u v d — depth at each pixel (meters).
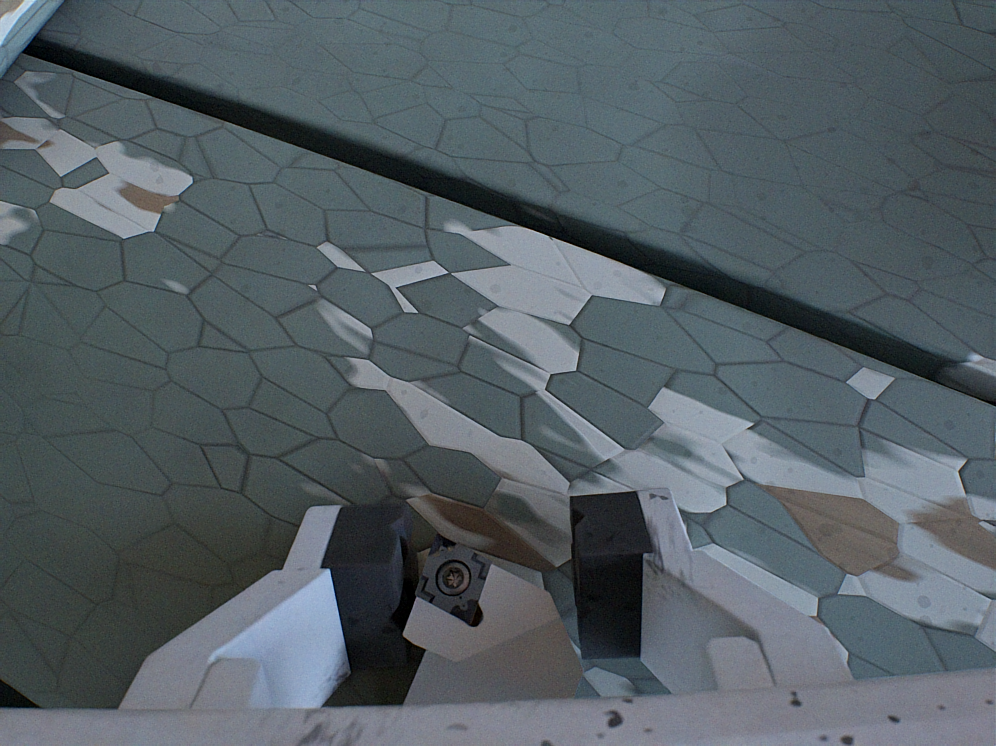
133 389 0.140
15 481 0.136
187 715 0.066
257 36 0.168
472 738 0.061
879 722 0.059
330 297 0.143
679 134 0.148
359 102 0.159
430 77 0.159
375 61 0.162
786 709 0.062
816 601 0.116
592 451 0.128
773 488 0.123
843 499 0.121
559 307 0.138
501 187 0.148
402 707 0.066
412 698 0.098
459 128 0.154
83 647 0.124
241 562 0.127
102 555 0.130
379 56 0.163
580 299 0.138
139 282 0.148
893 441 0.124
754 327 0.133
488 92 0.156
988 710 0.059
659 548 0.097
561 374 0.133
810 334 0.132
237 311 0.144
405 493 0.129
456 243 0.144
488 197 0.152
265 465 0.133
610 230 0.143
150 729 0.064
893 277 0.134
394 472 0.130
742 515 0.122
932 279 0.133
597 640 0.103
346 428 0.134
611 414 0.130
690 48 0.156
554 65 0.157
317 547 0.102
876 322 0.131
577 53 0.158
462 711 0.065
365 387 0.136
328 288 0.144
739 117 0.149
